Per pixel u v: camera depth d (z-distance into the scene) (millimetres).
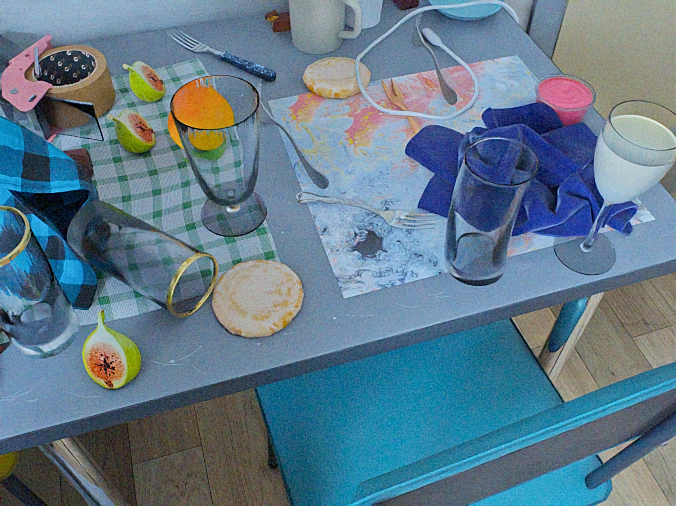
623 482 1241
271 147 769
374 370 871
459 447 476
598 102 1359
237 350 591
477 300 627
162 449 1285
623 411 498
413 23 946
